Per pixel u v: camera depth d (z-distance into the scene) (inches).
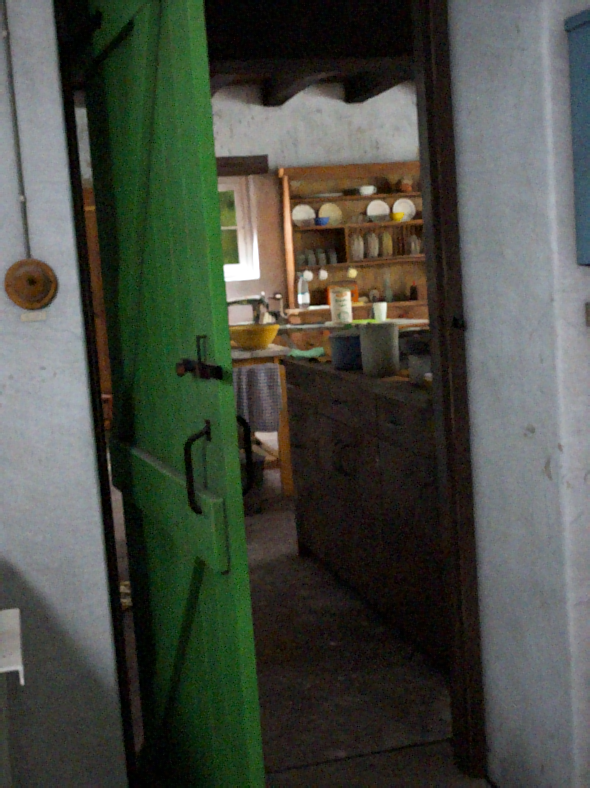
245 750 65.19
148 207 72.98
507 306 91.62
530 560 92.21
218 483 64.32
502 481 96.12
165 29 64.29
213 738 72.24
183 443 71.10
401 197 379.61
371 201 377.05
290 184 369.33
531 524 91.35
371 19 206.19
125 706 96.21
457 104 97.40
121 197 80.40
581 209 81.97
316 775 108.75
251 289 370.26
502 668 100.14
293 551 193.16
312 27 203.54
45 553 75.58
